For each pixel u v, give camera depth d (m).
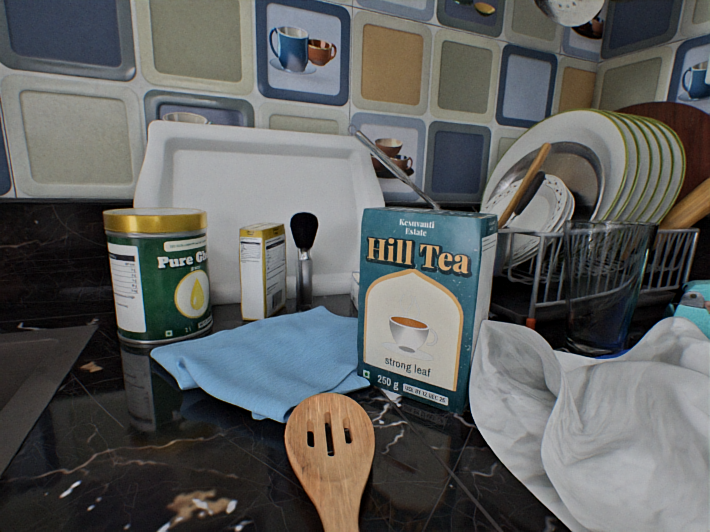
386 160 0.604
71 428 0.273
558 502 0.223
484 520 0.211
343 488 0.212
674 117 0.666
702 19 0.649
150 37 0.505
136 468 0.239
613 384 0.277
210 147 0.556
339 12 0.591
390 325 0.323
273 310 0.510
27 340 0.408
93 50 0.486
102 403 0.304
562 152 0.586
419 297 0.304
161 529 0.198
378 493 0.227
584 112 0.575
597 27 0.800
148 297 0.401
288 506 0.215
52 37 0.467
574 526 0.207
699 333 0.305
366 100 0.640
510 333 0.318
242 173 0.577
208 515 0.208
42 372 0.344
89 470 0.236
